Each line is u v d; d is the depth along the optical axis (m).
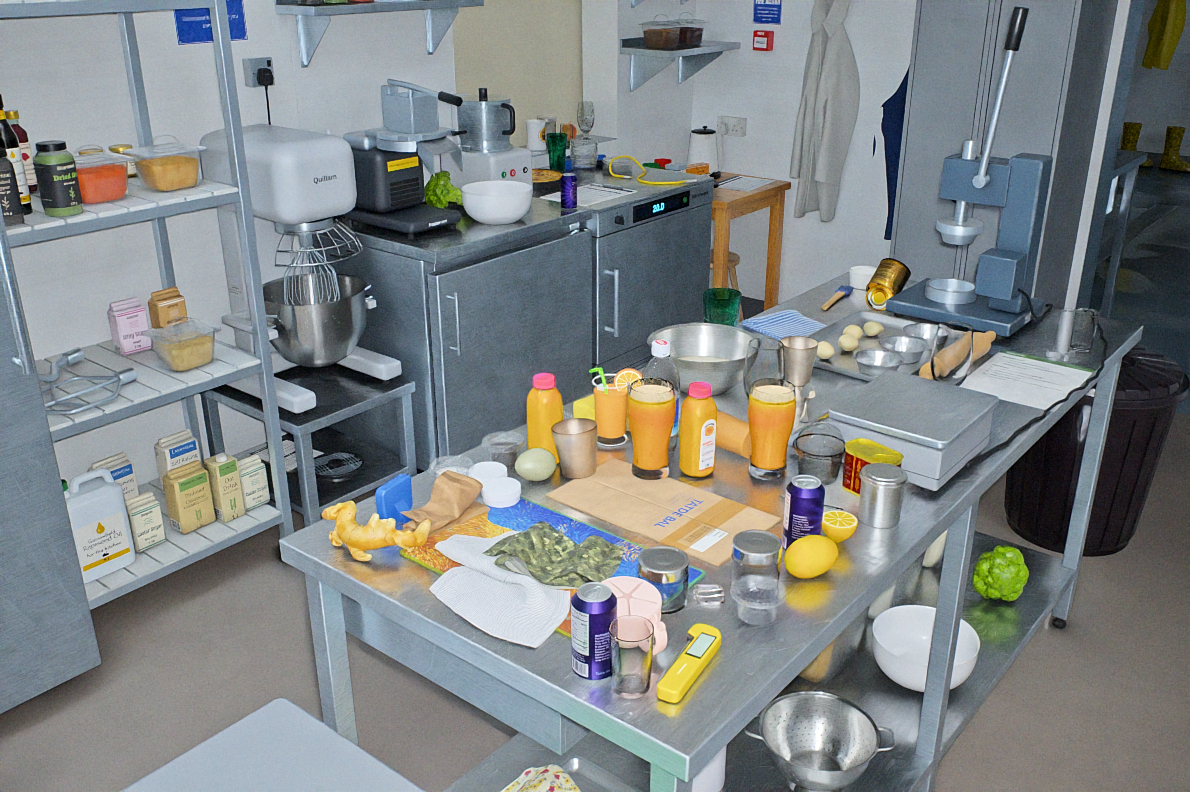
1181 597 3.181
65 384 2.922
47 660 2.625
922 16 4.041
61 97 2.982
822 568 1.607
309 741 1.701
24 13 2.383
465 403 3.567
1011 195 2.549
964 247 4.212
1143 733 2.634
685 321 4.488
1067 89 3.801
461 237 3.451
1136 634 3.011
